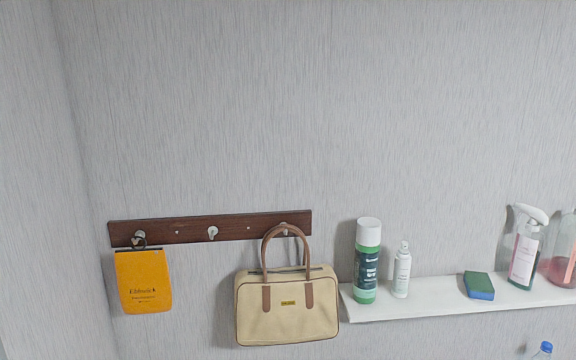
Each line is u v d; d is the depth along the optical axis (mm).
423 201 1110
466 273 1157
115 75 916
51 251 808
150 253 1021
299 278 1055
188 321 1171
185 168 1009
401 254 1068
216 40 912
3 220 653
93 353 998
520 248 1105
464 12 945
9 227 668
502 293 1119
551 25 977
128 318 1146
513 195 1133
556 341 1348
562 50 1001
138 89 932
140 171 1000
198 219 1044
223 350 1220
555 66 1014
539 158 1100
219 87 949
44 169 795
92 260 1020
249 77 948
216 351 1219
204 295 1145
